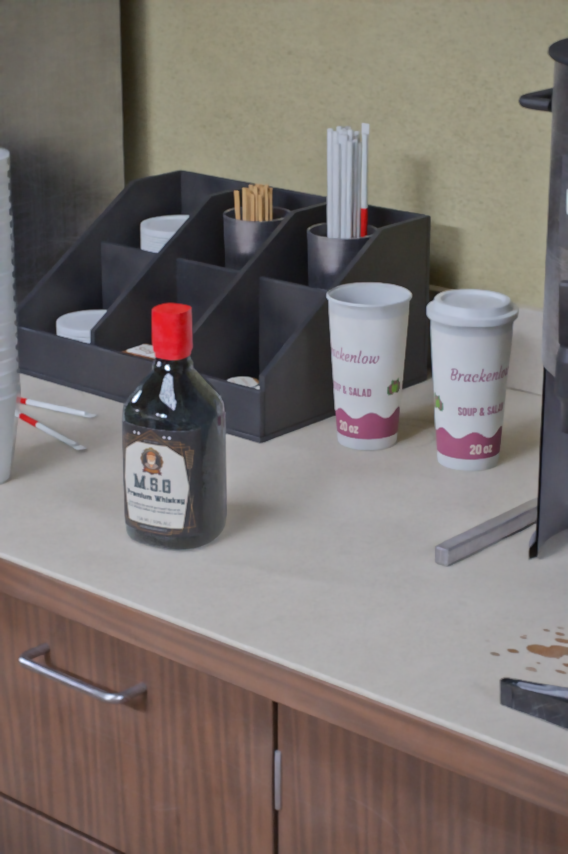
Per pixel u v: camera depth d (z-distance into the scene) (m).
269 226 2.331
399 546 1.872
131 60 2.642
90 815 1.919
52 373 2.340
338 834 1.695
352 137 2.236
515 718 1.543
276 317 2.281
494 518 1.891
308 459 2.098
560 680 1.606
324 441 2.152
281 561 1.838
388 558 1.845
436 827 1.617
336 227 2.266
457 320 1.999
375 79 2.380
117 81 2.573
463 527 1.917
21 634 1.919
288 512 1.955
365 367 2.086
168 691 1.796
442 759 1.546
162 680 1.798
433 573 1.812
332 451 2.122
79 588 1.791
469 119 2.304
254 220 2.350
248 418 2.144
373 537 1.893
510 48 2.242
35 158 2.493
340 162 2.244
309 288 2.237
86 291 2.446
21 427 2.196
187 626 1.710
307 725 1.687
